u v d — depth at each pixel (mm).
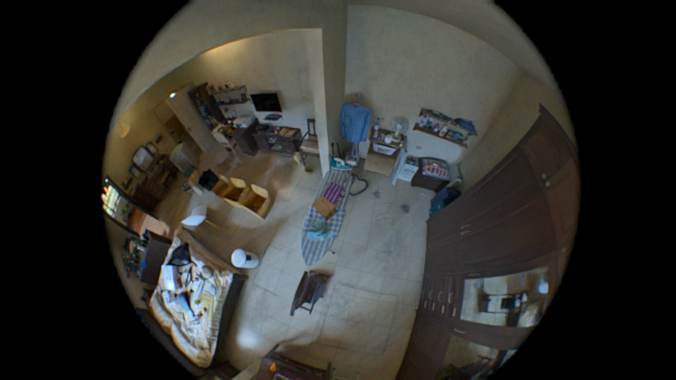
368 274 1983
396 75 1622
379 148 2478
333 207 1616
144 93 1097
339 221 1528
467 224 1299
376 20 1054
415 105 1904
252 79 2111
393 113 2155
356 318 1615
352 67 1699
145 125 1553
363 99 2106
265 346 1250
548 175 376
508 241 683
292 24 517
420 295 1687
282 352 1233
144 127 1539
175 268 1255
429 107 1839
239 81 2161
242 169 3051
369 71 1689
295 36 1394
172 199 2500
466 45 881
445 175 2349
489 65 906
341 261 2093
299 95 2305
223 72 1964
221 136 2582
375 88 1890
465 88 1351
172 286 1038
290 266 2016
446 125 1814
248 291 1723
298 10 478
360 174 3006
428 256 1937
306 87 2141
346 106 1922
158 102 1718
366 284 1900
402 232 2348
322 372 1003
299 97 2342
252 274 1884
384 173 2886
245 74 2017
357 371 1100
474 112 1553
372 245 2233
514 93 924
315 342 1386
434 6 465
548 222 335
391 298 1766
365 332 1488
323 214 1568
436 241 1856
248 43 1469
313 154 2688
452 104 1636
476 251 1030
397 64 1485
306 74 1931
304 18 564
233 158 3260
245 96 2401
